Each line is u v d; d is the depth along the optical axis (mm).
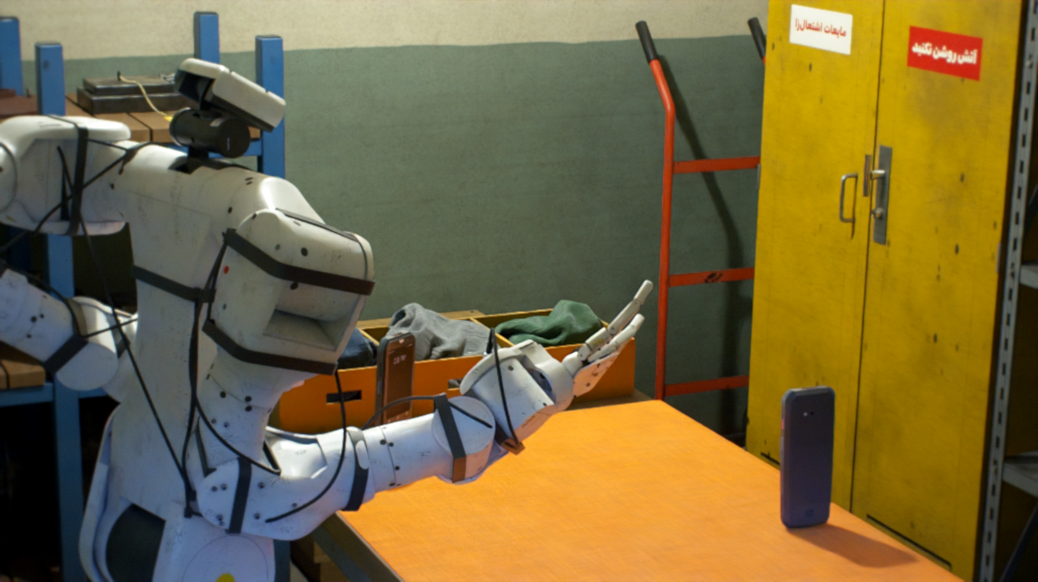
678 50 4948
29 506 4434
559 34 4790
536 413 2219
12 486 4106
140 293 2233
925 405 3848
